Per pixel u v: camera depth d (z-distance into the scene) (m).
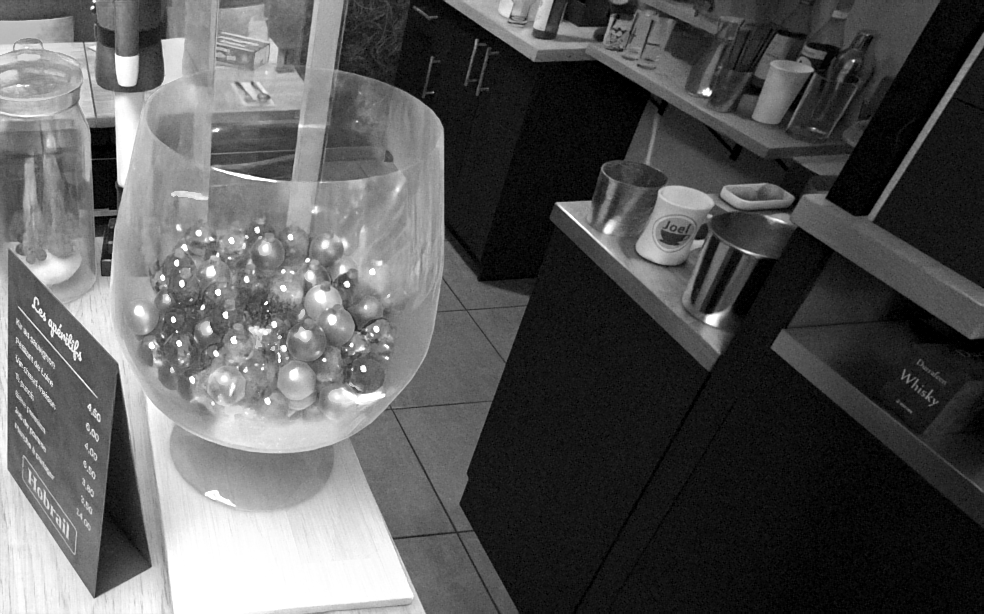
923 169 0.946
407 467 2.261
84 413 0.515
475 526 2.073
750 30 2.105
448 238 3.273
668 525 1.386
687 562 1.348
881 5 1.880
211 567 0.588
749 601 1.226
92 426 0.509
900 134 0.959
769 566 1.186
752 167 2.261
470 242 3.027
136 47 0.741
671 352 1.351
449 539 2.062
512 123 2.693
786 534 1.153
